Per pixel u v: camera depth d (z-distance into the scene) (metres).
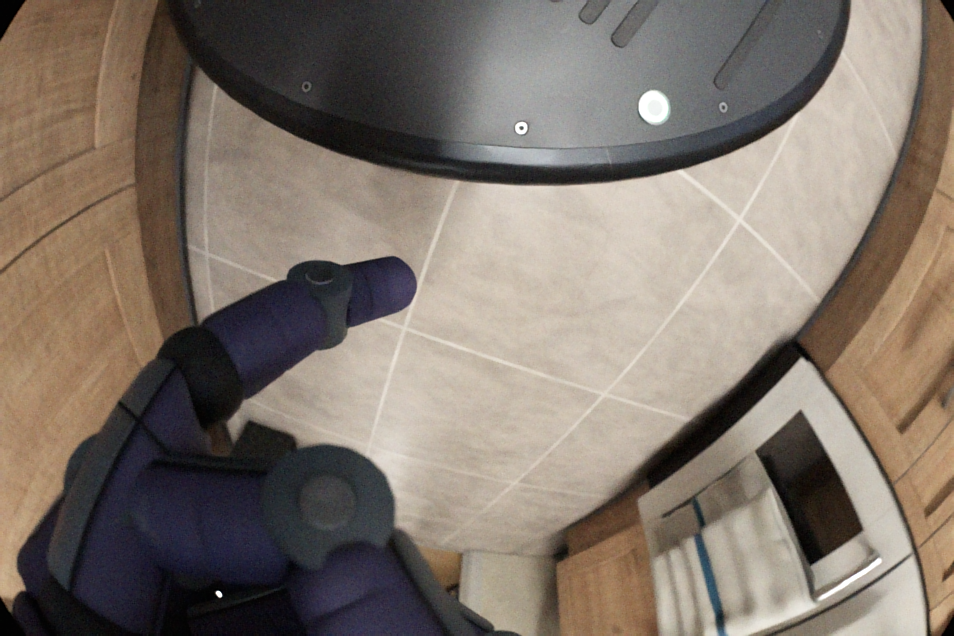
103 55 0.105
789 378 0.492
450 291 0.537
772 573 0.303
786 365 0.550
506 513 1.056
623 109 0.156
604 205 0.442
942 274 0.169
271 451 0.765
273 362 0.065
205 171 0.406
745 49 0.117
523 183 0.196
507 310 0.555
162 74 0.246
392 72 0.149
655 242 0.470
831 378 0.411
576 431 0.748
